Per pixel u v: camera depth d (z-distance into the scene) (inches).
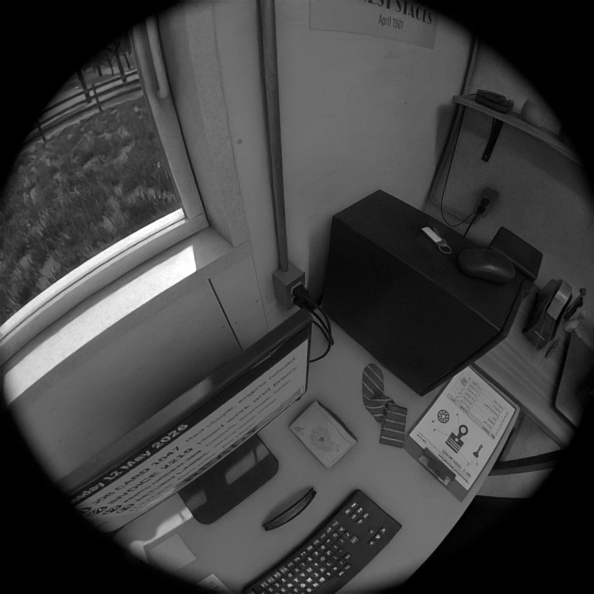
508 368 24.94
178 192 16.07
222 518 17.22
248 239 18.34
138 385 19.18
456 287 14.81
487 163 30.70
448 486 18.07
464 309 14.27
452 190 37.90
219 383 9.26
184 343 20.48
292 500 18.42
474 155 31.59
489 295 14.38
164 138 12.91
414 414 22.80
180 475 13.06
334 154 19.08
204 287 18.34
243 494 18.30
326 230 25.43
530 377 23.89
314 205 21.52
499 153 28.38
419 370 21.39
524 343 26.76
